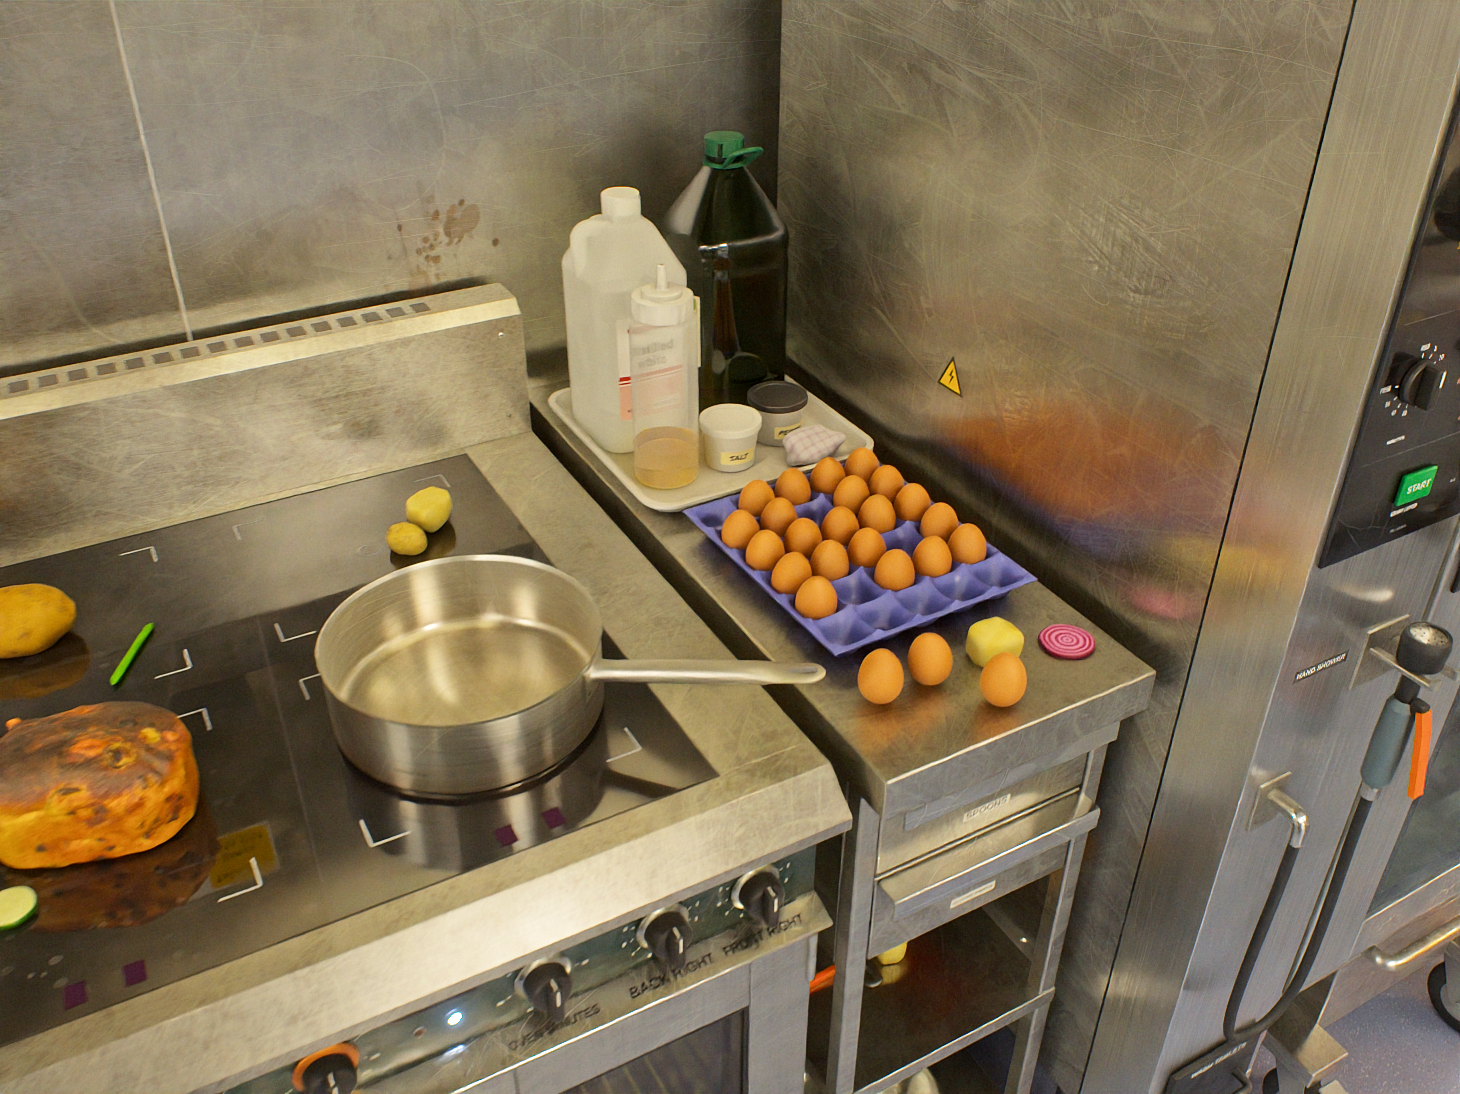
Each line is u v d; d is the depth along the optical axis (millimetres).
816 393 1777
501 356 1658
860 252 1589
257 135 1469
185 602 1397
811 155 1628
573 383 1677
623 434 1624
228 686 1277
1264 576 1154
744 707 1257
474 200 1635
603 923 1080
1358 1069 1951
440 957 1027
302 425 1569
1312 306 1034
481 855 1092
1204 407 1164
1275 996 1573
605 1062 1250
